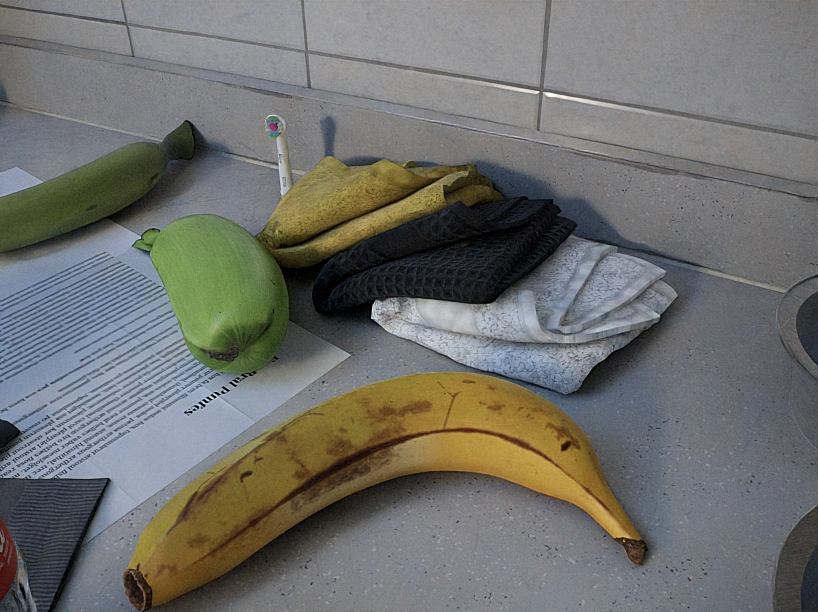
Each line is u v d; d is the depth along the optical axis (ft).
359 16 1.885
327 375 1.456
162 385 1.436
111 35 2.326
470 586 1.081
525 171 1.820
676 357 1.486
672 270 1.736
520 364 1.405
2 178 2.170
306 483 1.095
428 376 1.211
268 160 2.199
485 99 1.843
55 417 1.368
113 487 1.234
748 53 1.509
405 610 1.052
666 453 1.282
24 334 1.569
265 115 2.114
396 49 1.885
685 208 1.677
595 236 1.822
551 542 1.140
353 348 1.522
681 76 1.595
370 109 1.933
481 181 1.799
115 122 2.430
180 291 1.443
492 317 1.402
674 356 1.488
